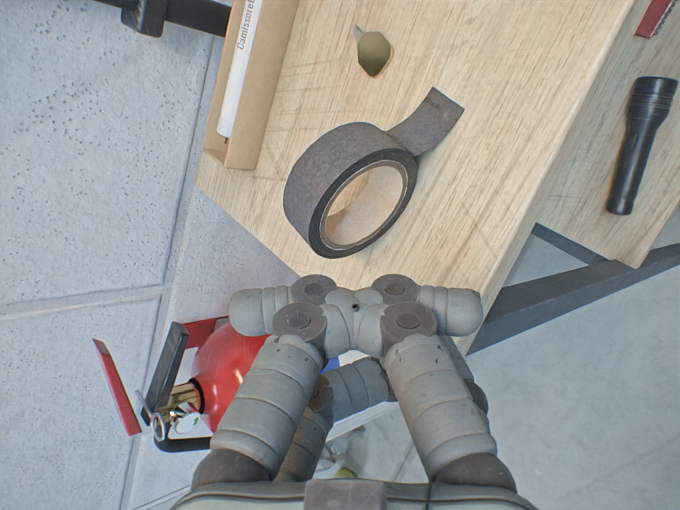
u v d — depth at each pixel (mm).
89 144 402
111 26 368
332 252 284
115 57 381
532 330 1163
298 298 159
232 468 113
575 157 657
